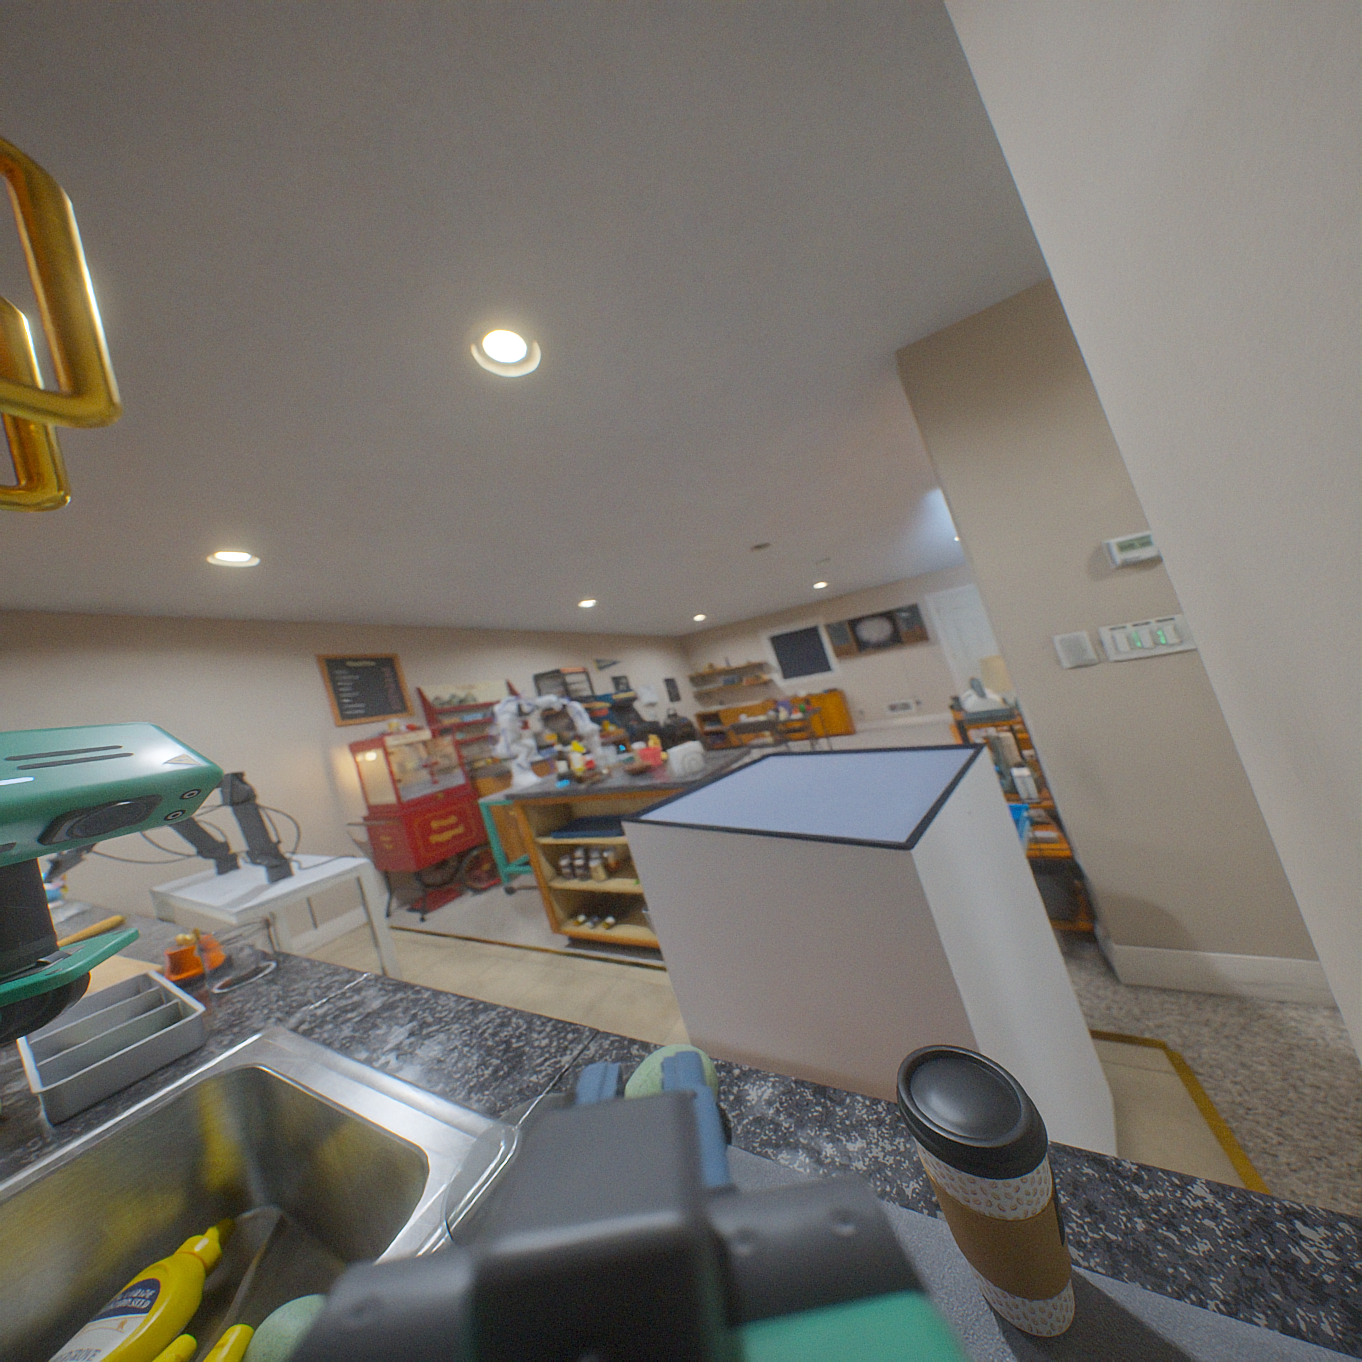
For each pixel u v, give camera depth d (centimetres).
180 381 99.1
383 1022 50.9
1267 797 37.5
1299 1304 19.2
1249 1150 81.2
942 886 58.4
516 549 232.5
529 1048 42.6
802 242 94.0
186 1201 43.2
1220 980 113.5
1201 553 35.0
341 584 235.3
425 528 190.3
